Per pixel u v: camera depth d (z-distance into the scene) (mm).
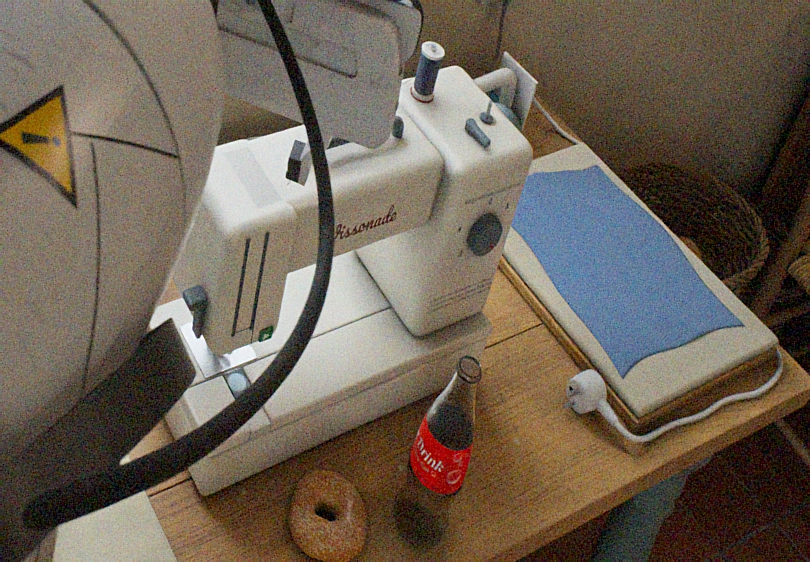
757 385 1362
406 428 1236
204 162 303
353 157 1082
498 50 1725
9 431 220
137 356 257
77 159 244
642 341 1342
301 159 693
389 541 1132
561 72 1928
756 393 1344
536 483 1210
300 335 321
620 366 1309
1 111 236
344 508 1122
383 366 1188
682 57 2110
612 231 1479
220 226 999
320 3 627
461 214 1125
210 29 309
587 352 1324
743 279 1885
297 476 1170
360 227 1080
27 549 207
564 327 1351
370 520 1146
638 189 2085
